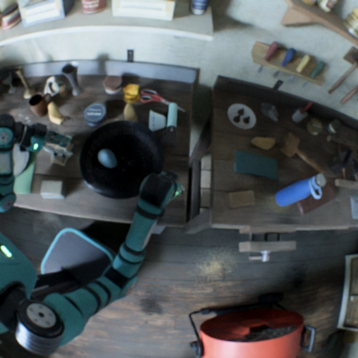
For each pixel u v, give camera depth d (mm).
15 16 440
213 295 1561
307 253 1776
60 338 287
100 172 806
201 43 797
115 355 1283
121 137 856
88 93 913
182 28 536
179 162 874
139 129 827
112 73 951
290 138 964
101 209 772
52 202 748
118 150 845
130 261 563
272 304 1481
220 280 1606
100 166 814
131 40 787
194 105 1213
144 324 1415
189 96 983
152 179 508
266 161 940
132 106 883
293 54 712
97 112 847
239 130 990
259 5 577
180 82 1003
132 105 924
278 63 789
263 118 1038
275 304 1463
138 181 820
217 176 902
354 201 985
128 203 795
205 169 1668
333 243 1848
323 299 1651
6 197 602
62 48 786
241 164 915
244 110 1018
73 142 832
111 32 738
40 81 901
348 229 1702
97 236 1572
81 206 763
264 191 915
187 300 1523
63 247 1268
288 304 1604
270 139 918
